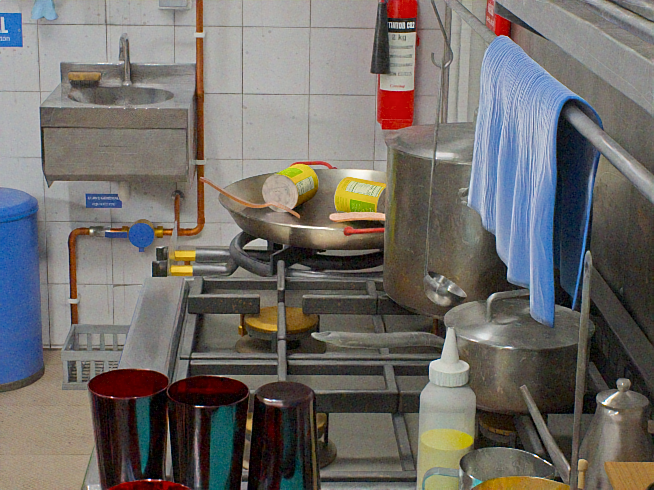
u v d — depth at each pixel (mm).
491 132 1271
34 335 4100
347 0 4120
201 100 4132
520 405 1687
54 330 4376
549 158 1038
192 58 4153
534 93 1105
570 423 1895
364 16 4135
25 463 3598
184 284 2297
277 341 1999
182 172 3836
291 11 4124
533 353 1669
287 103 4199
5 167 4227
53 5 3992
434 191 1980
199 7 4057
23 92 4165
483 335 1697
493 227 1290
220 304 2131
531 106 1105
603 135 919
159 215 4283
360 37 4151
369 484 1595
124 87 4090
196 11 4063
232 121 4209
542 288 1069
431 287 1878
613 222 2085
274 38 4144
